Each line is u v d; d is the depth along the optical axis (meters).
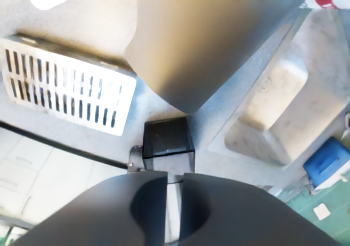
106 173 1.427
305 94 0.441
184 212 0.069
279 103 0.497
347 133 0.433
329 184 0.453
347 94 0.291
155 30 0.052
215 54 0.058
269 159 0.416
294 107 0.477
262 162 0.390
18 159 0.930
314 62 0.329
